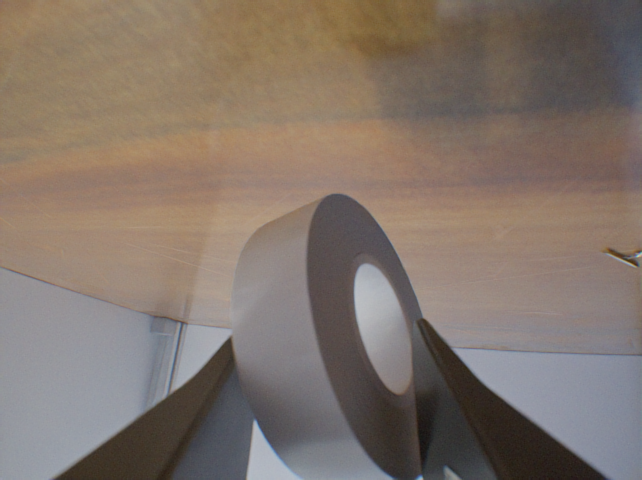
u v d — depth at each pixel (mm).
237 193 204
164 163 182
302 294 73
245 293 81
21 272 553
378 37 101
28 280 579
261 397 74
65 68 124
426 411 81
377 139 145
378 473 73
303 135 148
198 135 156
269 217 230
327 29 101
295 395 71
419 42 101
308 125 142
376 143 148
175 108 141
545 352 694
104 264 412
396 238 238
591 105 111
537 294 321
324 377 68
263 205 215
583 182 152
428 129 136
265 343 74
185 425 58
